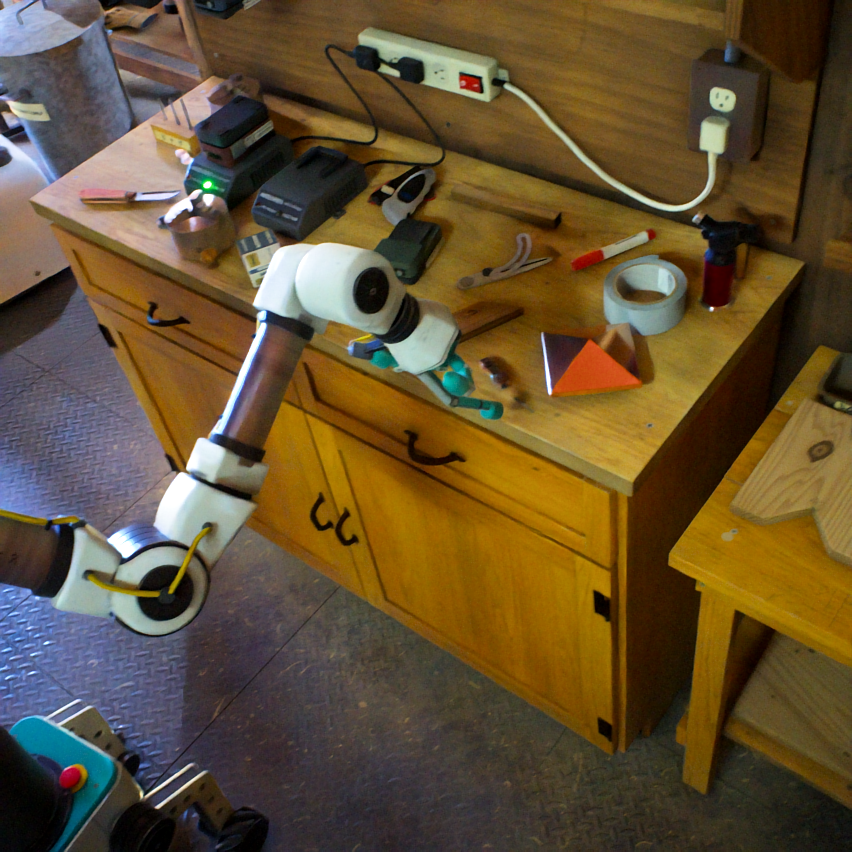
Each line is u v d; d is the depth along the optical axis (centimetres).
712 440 148.4
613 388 128.9
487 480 145.0
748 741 167.7
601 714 172.3
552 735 196.3
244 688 212.9
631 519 133.0
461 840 185.4
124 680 218.4
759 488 132.7
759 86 124.7
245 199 173.1
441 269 153.1
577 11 137.9
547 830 184.4
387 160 173.0
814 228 138.6
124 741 208.6
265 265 154.4
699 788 184.2
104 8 389.2
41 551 95.9
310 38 176.2
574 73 145.0
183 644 222.3
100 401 279.1
